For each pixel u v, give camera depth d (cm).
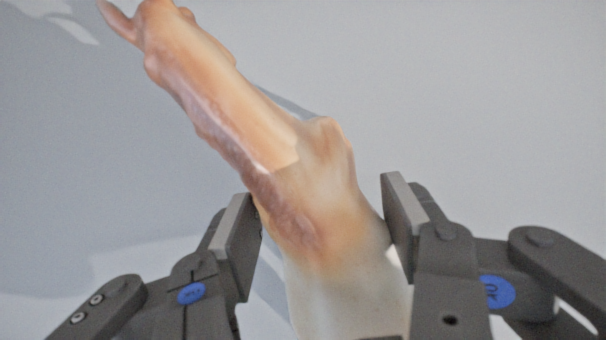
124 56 26.1
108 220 25.8
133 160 25.6
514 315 7.4
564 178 19.6
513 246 7.0
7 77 28.4
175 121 25.0
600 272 6.0
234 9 24.3
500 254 7.5
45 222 27.0
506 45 20.5
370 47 22.2
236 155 8.5
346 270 10.0
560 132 19.7
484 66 20.7
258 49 23.8
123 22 8.8
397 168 21.6
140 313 7.7
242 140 8.4
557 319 7.4
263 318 23.0
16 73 28.2
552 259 6.5
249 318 23.2
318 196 9.8
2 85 28.5
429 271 6.8
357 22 22.4
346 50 22.5
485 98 20.6
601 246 19.1
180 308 7.0
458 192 20.7
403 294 10.3
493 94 20.6
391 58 21.9
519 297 7.2
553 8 20.1
